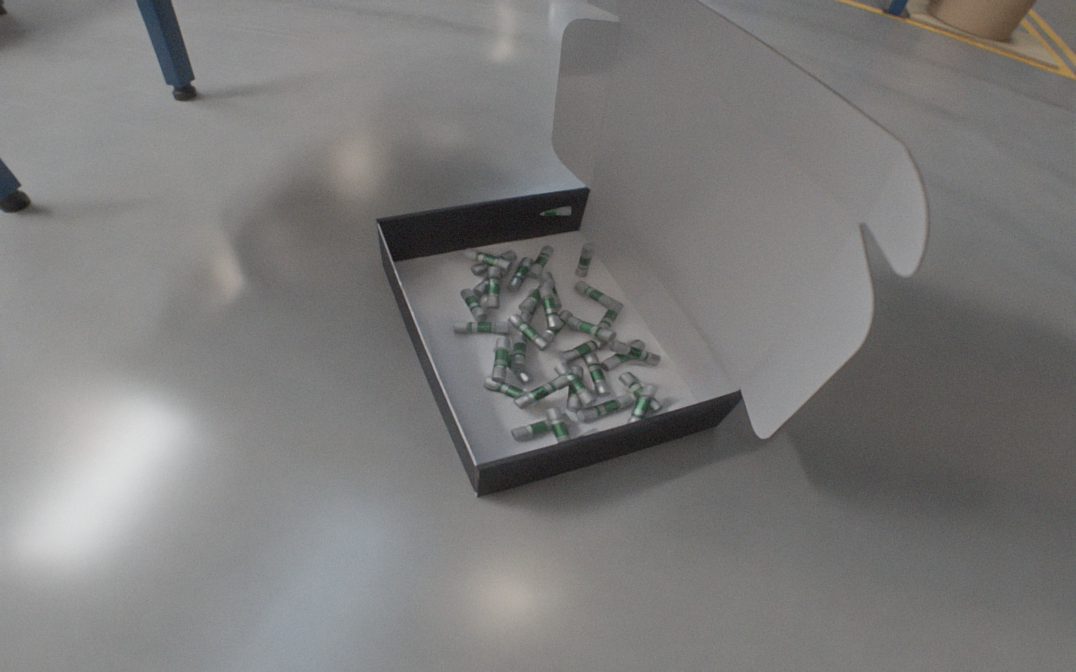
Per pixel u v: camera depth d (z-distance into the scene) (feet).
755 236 1.455
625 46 1.681
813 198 1.223
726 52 1.257
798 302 1.385
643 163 1.840
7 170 2.042
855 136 1.018
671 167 1.701
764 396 1.561
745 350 1.664
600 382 1.949
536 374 1.983
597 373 1.967
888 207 1.012
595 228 2.337
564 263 2.340
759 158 1.337
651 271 2.040
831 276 1.238
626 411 1.933
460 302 2.144
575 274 2.308
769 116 1.236
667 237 1.863
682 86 1.505
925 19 5.519
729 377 1.789
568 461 1.670
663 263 1.944
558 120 2.166
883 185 1.012
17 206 2.142
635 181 1.929
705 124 1.478
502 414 1.867
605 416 1.911
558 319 2.046
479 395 1.902
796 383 1.375
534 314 2.151
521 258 2.328
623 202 2.060
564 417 1.841
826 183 1.167
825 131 1.090
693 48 1.374
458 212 2.132
